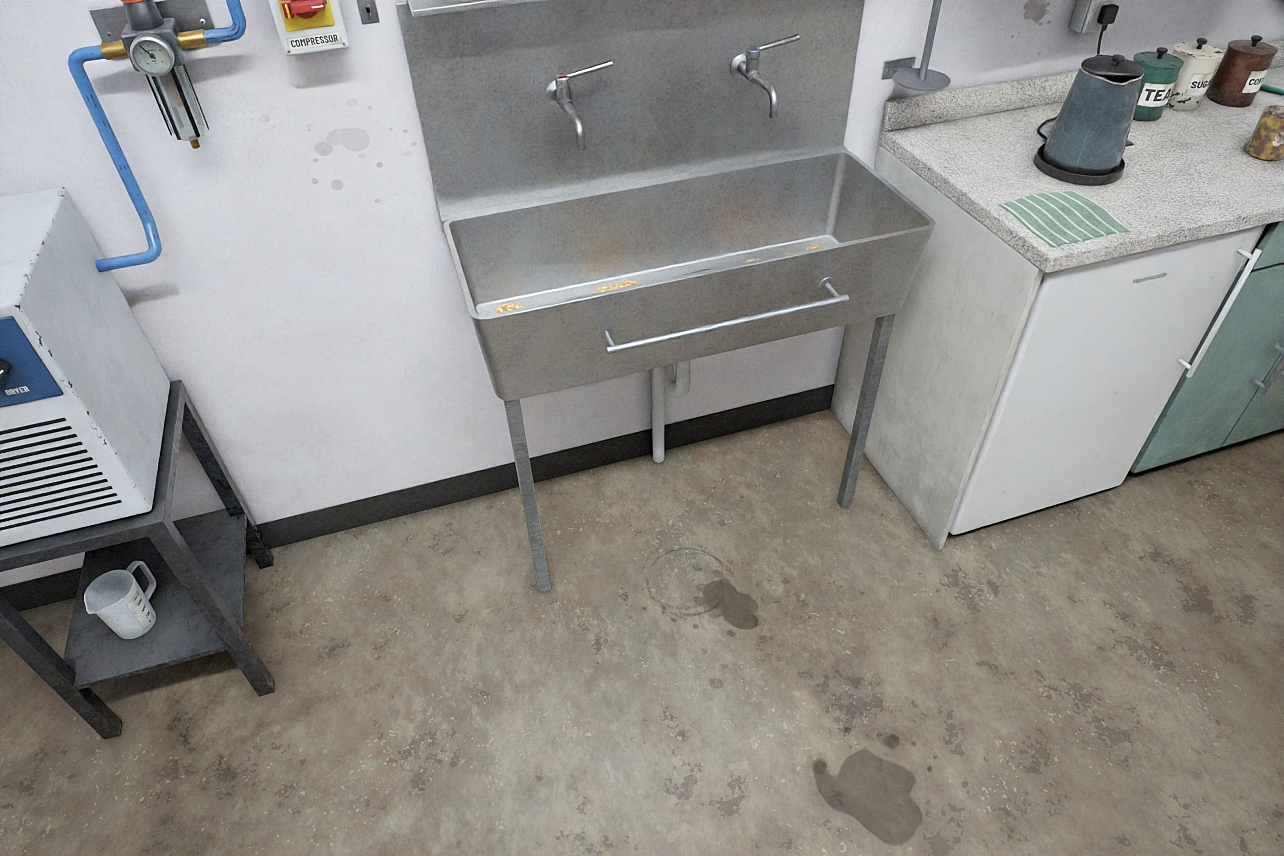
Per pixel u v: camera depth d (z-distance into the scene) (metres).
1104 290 1.658
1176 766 1.711
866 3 1.729
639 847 1.628
